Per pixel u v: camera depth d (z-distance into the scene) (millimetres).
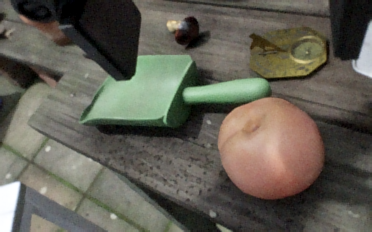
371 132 298
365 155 285
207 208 310
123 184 1378
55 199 1463
